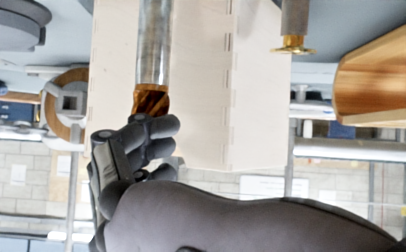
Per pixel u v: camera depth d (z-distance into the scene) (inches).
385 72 18.12
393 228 202.41
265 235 3.72
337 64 20.09
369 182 198.48
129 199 4.65
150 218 4.38
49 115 22.80
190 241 4.08
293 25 8.88
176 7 10.26
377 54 15.60
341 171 206.59
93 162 5.91
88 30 16.06
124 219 4.60
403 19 12.49
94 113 11.61
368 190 204.76
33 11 12.87
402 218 202.32
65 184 218.95
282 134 12.53
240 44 9.58
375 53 15.45
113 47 11.40
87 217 217.43
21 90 43.61
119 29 11.33
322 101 30.52
